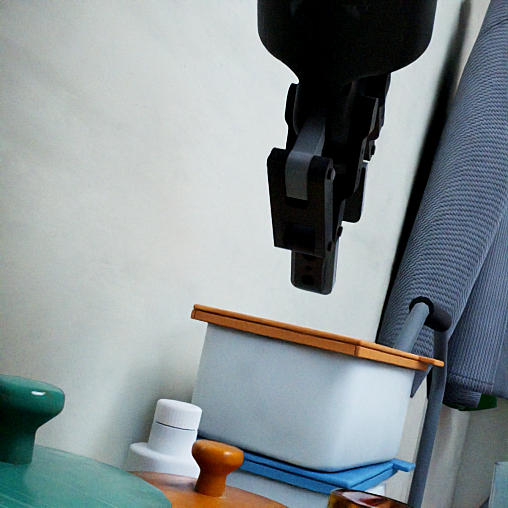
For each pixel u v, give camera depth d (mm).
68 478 220
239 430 484
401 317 1100
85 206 446
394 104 1005
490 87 1135
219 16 551
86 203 447
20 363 417
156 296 536
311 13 307
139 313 519
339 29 307
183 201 548
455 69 1314
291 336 476
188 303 580
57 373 448
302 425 468
